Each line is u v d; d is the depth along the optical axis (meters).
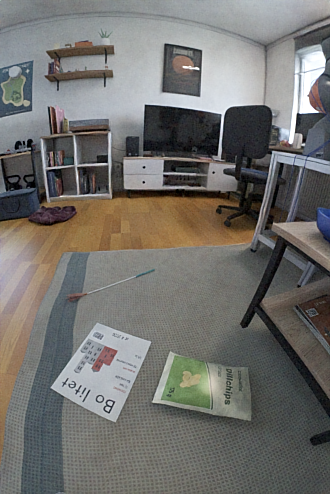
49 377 0.400
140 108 1.928
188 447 0.266
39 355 0.455
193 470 0.212
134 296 0.749
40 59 1.361
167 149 2.034
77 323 0.598
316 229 0.418
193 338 0.573
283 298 0.538
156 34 1.462
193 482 0.185
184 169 2.034
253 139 1.077
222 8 1.051
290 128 1.741
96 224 1.404
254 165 2.014
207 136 2.026
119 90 1.776
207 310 0.688
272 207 2.084
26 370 0.398
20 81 1.433
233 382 0.385
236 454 0.234
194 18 1.318
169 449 0.263
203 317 0.657
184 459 0.238
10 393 0.324
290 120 1.705
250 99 2.022
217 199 2.243
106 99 1.803
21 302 0.648
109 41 1.346
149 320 0.641
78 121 1.866
